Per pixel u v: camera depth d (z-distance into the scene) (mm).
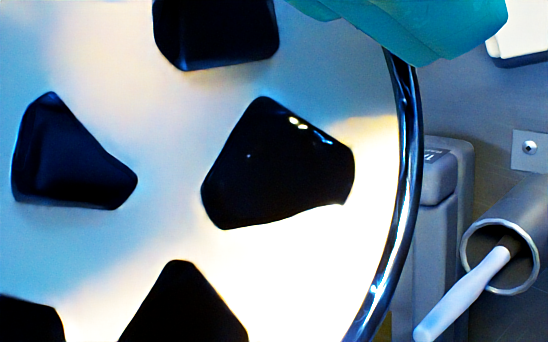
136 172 114
